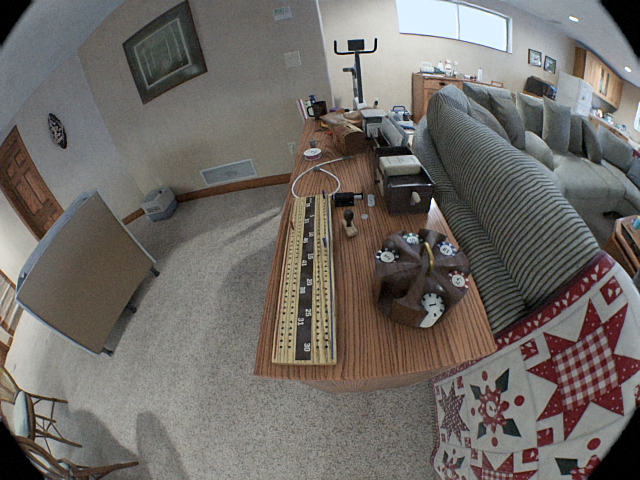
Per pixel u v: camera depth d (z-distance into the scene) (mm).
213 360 959
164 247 1709
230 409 764
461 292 256
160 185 2074
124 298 1099
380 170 530
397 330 311
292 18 1022
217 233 1706
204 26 992
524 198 289
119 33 801
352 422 681
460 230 484
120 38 842
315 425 693
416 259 312
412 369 261
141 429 612
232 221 1783
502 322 297
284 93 1458
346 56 2331
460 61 2094
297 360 287
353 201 535
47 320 499
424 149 783
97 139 1461
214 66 1253
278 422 715
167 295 1312
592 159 905
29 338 908
